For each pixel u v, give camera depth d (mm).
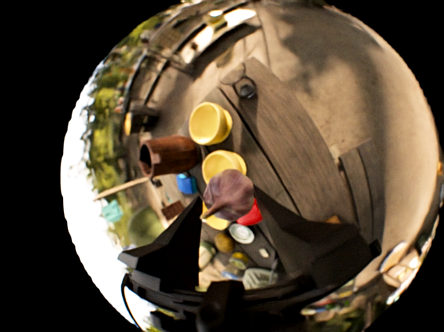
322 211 257
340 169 490
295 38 500
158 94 1315
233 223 378
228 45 726
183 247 55
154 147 187
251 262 427
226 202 85
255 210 254
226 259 495
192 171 377
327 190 239
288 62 660
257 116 248
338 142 755
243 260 391
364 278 902
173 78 1101
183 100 1153
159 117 1424
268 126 247
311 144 226
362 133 639
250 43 662
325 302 381
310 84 681
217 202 81
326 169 228
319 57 531
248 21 480
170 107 1272
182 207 463
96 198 548
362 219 462
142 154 208
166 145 217
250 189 98
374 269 785
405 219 482
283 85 203
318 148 222
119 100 510
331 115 710
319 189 246
